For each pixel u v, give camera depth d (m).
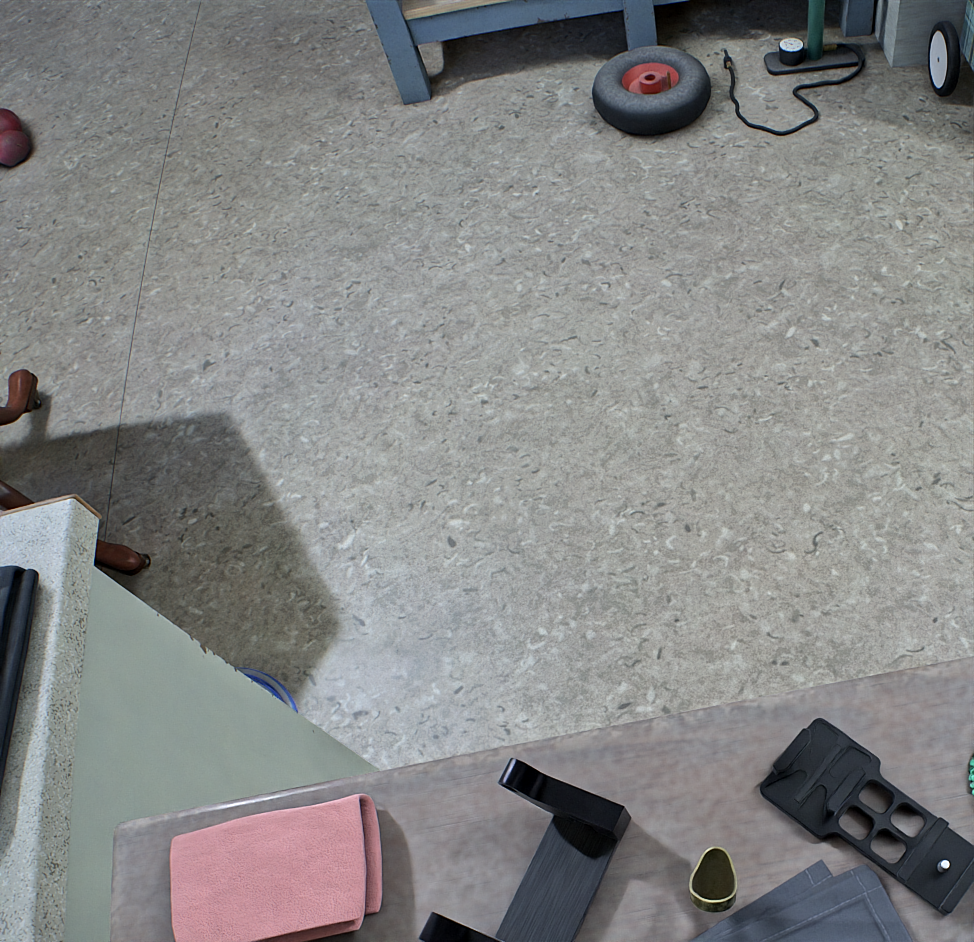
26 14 2.079
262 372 1.535
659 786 0.413
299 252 1.644
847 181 1.676
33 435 1.505
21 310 1.626
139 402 1.521
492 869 0.401
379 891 0.394
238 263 1.641
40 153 1.819
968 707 0.424
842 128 1.736
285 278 1.620
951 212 1.641
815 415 1.468
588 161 1.713
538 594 1.357
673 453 1.445
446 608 1.352
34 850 0.448
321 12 1.964
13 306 1.632
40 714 0.476
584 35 1.879
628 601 1.349
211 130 1.806
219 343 1.565
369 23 1.934
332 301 1.592
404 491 1.431
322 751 0.870
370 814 0.406
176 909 0.376
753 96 1.780
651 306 1.563
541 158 1.720
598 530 1.395
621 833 0.392
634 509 1.408
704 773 0.415
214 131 1.804
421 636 1.335
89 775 0.517
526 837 0.406
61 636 0.500
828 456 1.437
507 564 1.377
